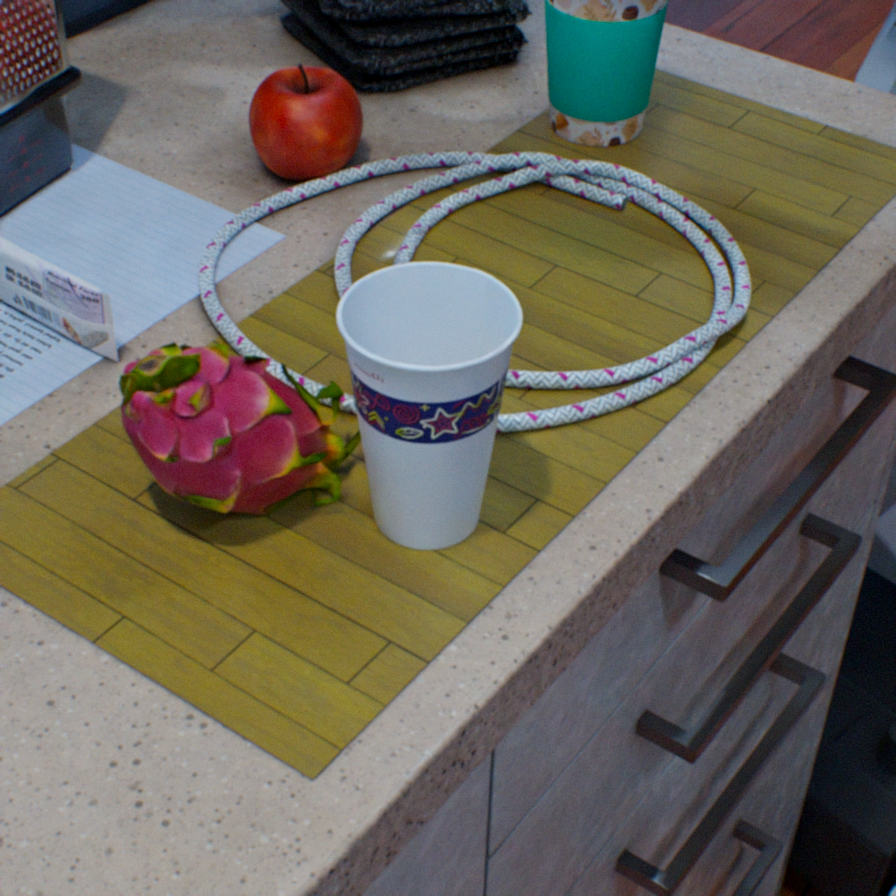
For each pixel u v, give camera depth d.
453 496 0.728
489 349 0.732
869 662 1.690
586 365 0.865
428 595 0.729
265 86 0.983
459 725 0.675
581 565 0.748
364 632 0.711
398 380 0.674
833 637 1.342
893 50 1.322
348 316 0.707
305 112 0.967
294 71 0.995
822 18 3.282
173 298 0.907
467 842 0.795
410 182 1.010
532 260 0.942
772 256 0.951
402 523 0.741
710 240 0.963
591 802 0.946
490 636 0.712
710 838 1.067
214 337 0.880
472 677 0.693
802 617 1.031
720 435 0.823
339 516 0.769
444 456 0.706
